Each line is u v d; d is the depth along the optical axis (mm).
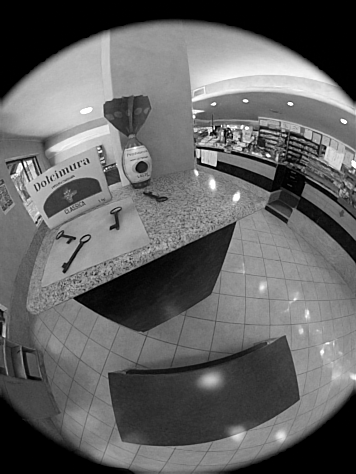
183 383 466
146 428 217
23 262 1275
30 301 180
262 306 1113
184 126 527
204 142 3009
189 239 317
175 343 978
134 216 374
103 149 3897
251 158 2052
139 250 280
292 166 2368
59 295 208
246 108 1808
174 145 592
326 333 619
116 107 255
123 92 264
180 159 671
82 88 658
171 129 515
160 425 245
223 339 959
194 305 1225
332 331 585
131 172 464
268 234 1848
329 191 916
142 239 300
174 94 358
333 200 913
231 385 418
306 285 1142
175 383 468
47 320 1014
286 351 470
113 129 474
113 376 476
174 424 253
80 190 394
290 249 1589
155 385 459
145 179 519
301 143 1817
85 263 260
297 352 653
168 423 259
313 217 1402
